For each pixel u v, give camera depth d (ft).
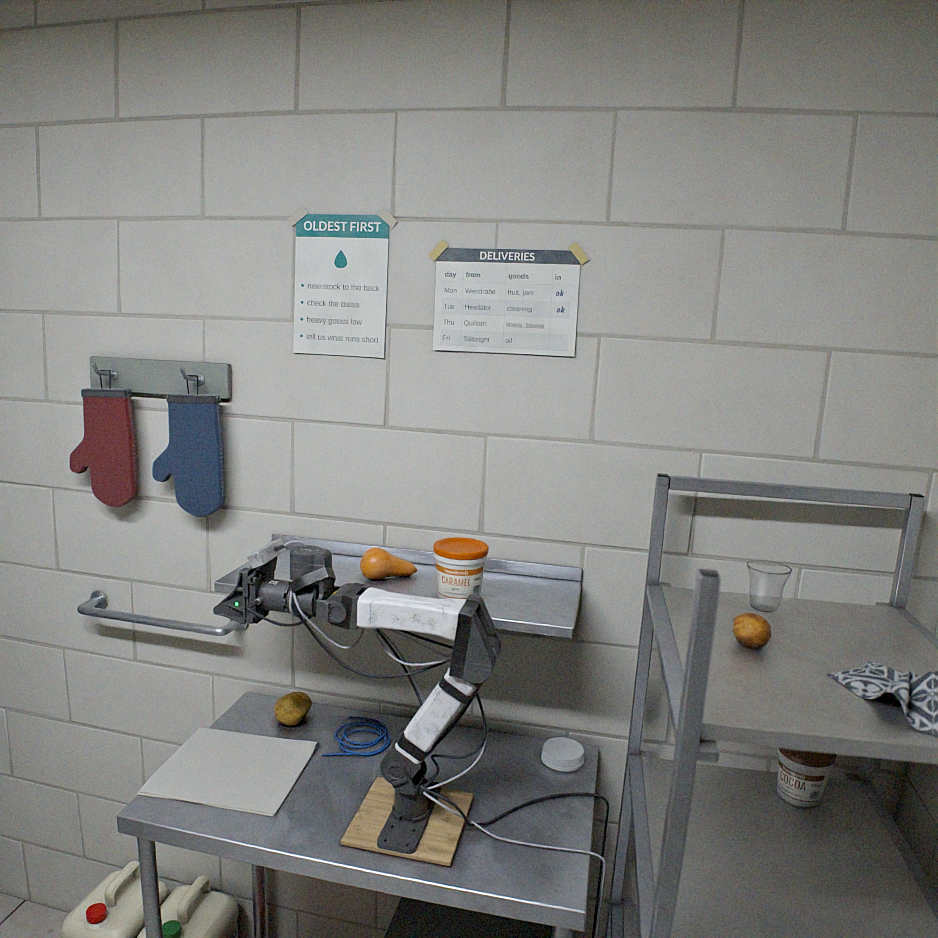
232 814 4.335
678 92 4.450
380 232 4.980
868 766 4.695
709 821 4.263
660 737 5.224
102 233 5.424
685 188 4.544
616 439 4.914
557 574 5.135
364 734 5.298
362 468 5.326
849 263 4.426
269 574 4.341
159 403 5.580
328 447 5.352
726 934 3.413
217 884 6.325
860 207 4.354
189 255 5.310
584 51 4.518
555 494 5.064
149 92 5.151
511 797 4.651
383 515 5.357
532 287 4.838
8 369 5.815
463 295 4.940
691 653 2.764
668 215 4.593
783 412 4.665
